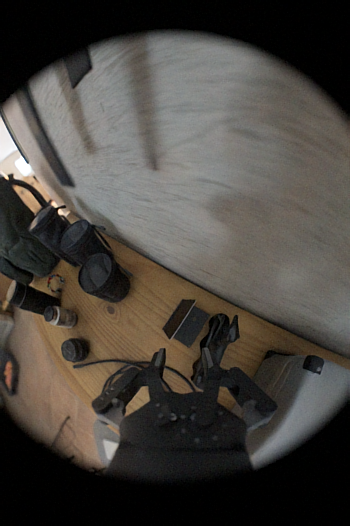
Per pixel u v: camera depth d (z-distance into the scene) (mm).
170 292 300
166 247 248
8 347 565
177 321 218
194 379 164
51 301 265
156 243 259
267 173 63
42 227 210
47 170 294
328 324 105
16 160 2360
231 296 251
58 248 273
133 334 253
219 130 58
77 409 394
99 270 227
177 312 255
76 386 176
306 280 99
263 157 56
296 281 111
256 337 216
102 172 163
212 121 55
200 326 243
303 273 97
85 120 86
